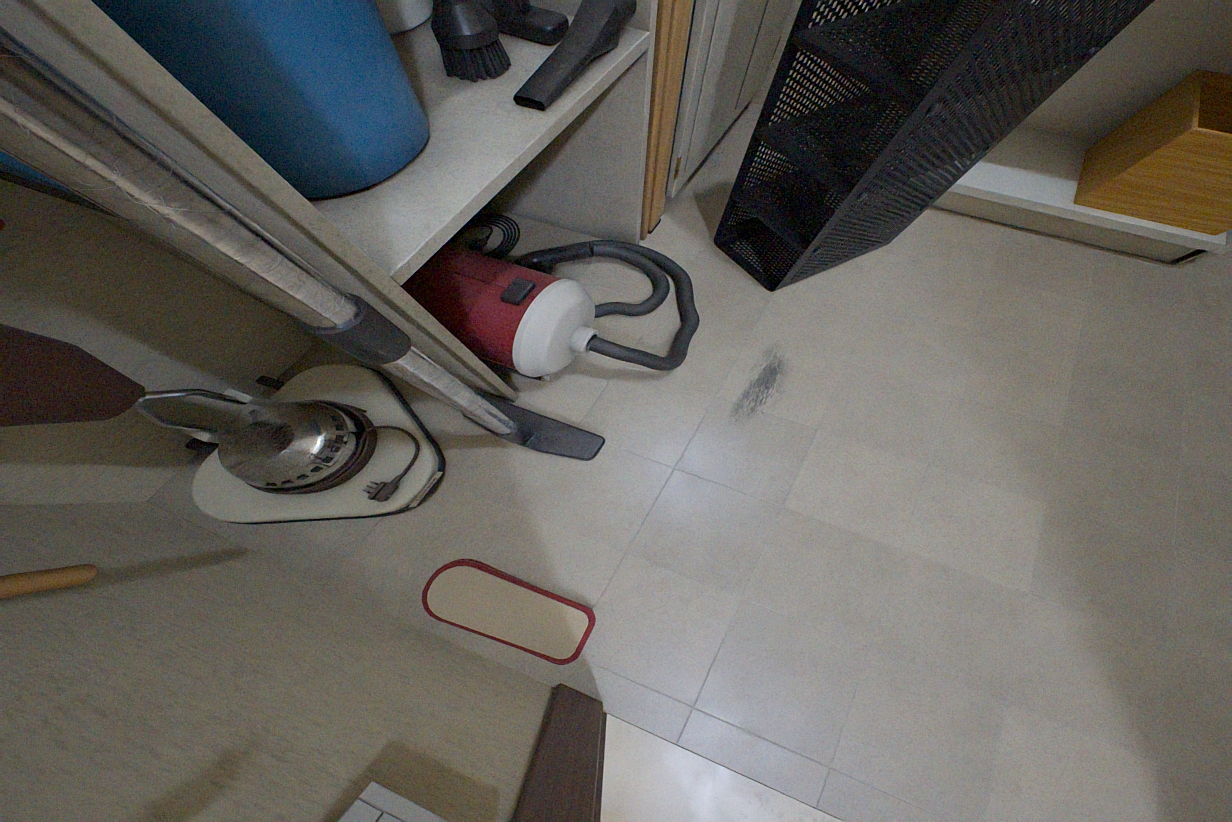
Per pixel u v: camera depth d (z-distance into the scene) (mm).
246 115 261
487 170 357
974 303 790
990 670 548
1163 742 517
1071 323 771
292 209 225
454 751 374
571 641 545
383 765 332
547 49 431
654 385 721
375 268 295
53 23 133
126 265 474
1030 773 505
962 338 758
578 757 411
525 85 385
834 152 565
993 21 339
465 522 627
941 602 581
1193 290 801
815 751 514
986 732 522
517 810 328
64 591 392
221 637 409
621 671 549
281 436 527
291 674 394
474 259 554
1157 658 554
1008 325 769
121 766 262
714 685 542
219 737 305
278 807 272
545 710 487
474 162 361
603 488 648
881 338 759
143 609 407
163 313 530
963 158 586
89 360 384
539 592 571
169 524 598
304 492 566
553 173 717
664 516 630
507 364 584
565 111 391
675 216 884
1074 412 698
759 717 528
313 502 581
